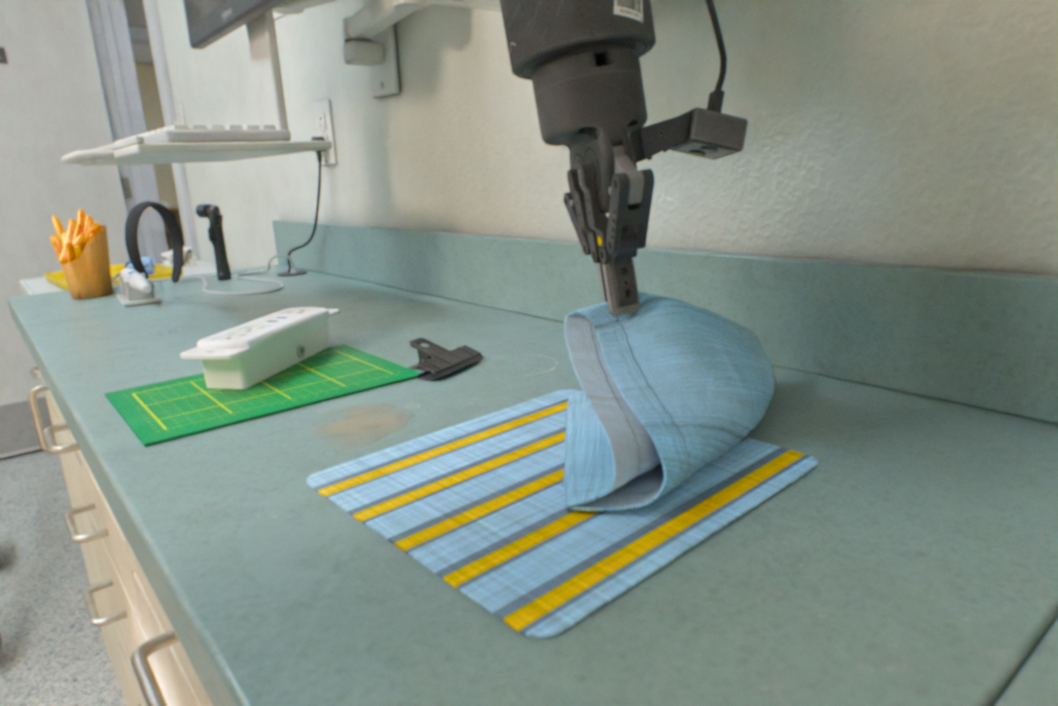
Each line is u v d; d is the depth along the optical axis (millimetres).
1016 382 490
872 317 560
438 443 493
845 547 342
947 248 526
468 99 952
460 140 985
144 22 4819
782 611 296
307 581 335
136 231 1259
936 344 526
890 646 272
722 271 663
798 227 615
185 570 350
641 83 465
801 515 374
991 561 324
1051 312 466
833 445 461
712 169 672
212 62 1740
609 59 446
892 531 354
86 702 1466
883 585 310
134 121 2955
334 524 389
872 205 562
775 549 343
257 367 656
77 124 2791
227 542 375
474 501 404
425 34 1000
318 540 373
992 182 495
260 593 327
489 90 912
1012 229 491
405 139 1100
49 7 2674
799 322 611
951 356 520
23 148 2695
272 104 974
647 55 705
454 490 419
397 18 925
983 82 487
